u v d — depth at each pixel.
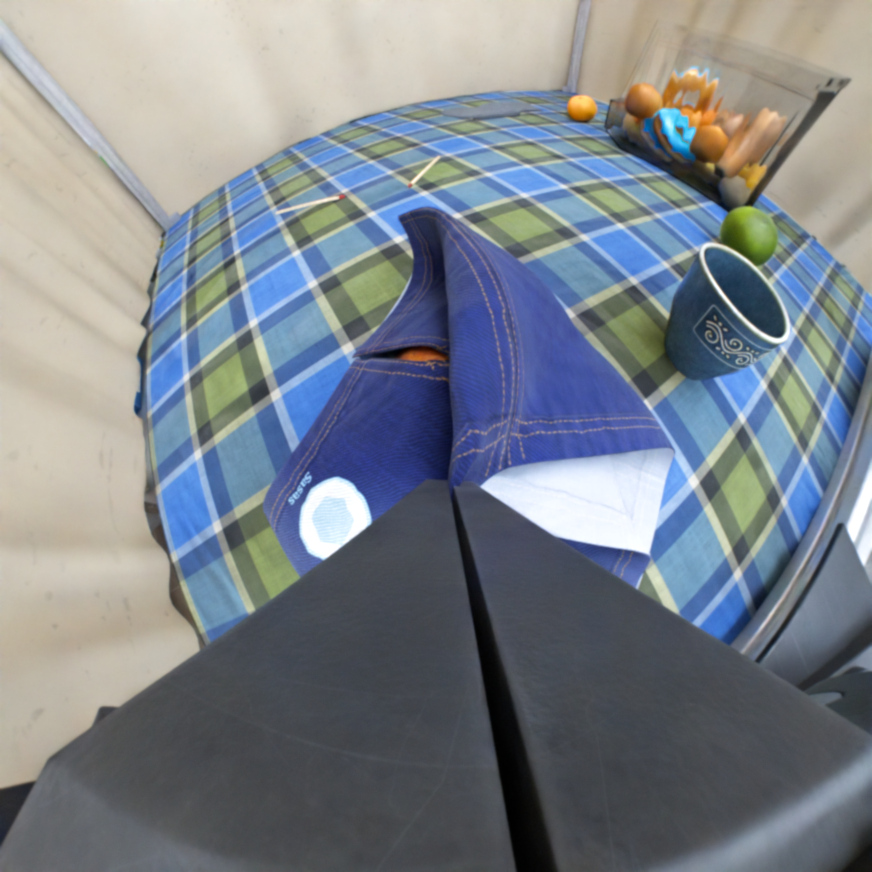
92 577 0.102
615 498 0.138
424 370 0.143
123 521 0.161
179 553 0.179
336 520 0.147
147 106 0.184
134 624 0.116
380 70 0.323
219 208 0.345
